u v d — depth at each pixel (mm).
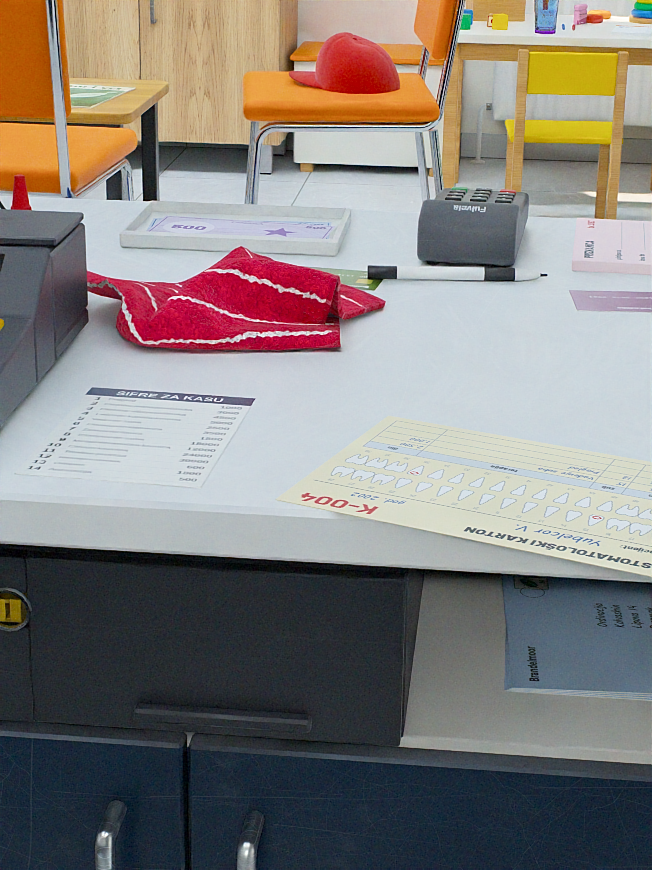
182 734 970
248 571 918
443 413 1035
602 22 4844
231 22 5023
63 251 1105
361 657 928
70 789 977
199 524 898
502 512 890
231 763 959
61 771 973
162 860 987
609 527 874
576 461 961
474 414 1034
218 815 972
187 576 922
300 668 934
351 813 962
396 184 5124
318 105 3626
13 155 3037
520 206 1413
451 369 1115
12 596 941
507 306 1255
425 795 953
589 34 4591
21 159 3005
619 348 1163
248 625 928
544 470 947
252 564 925
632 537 863
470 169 5348
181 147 5610
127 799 975
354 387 1078
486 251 1343
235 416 1022
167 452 964
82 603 935
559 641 1064
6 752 973
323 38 5447
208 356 1133
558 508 897
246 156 5487
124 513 901
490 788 946
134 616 934
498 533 865
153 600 929
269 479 931
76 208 1530
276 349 1143
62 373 1095
